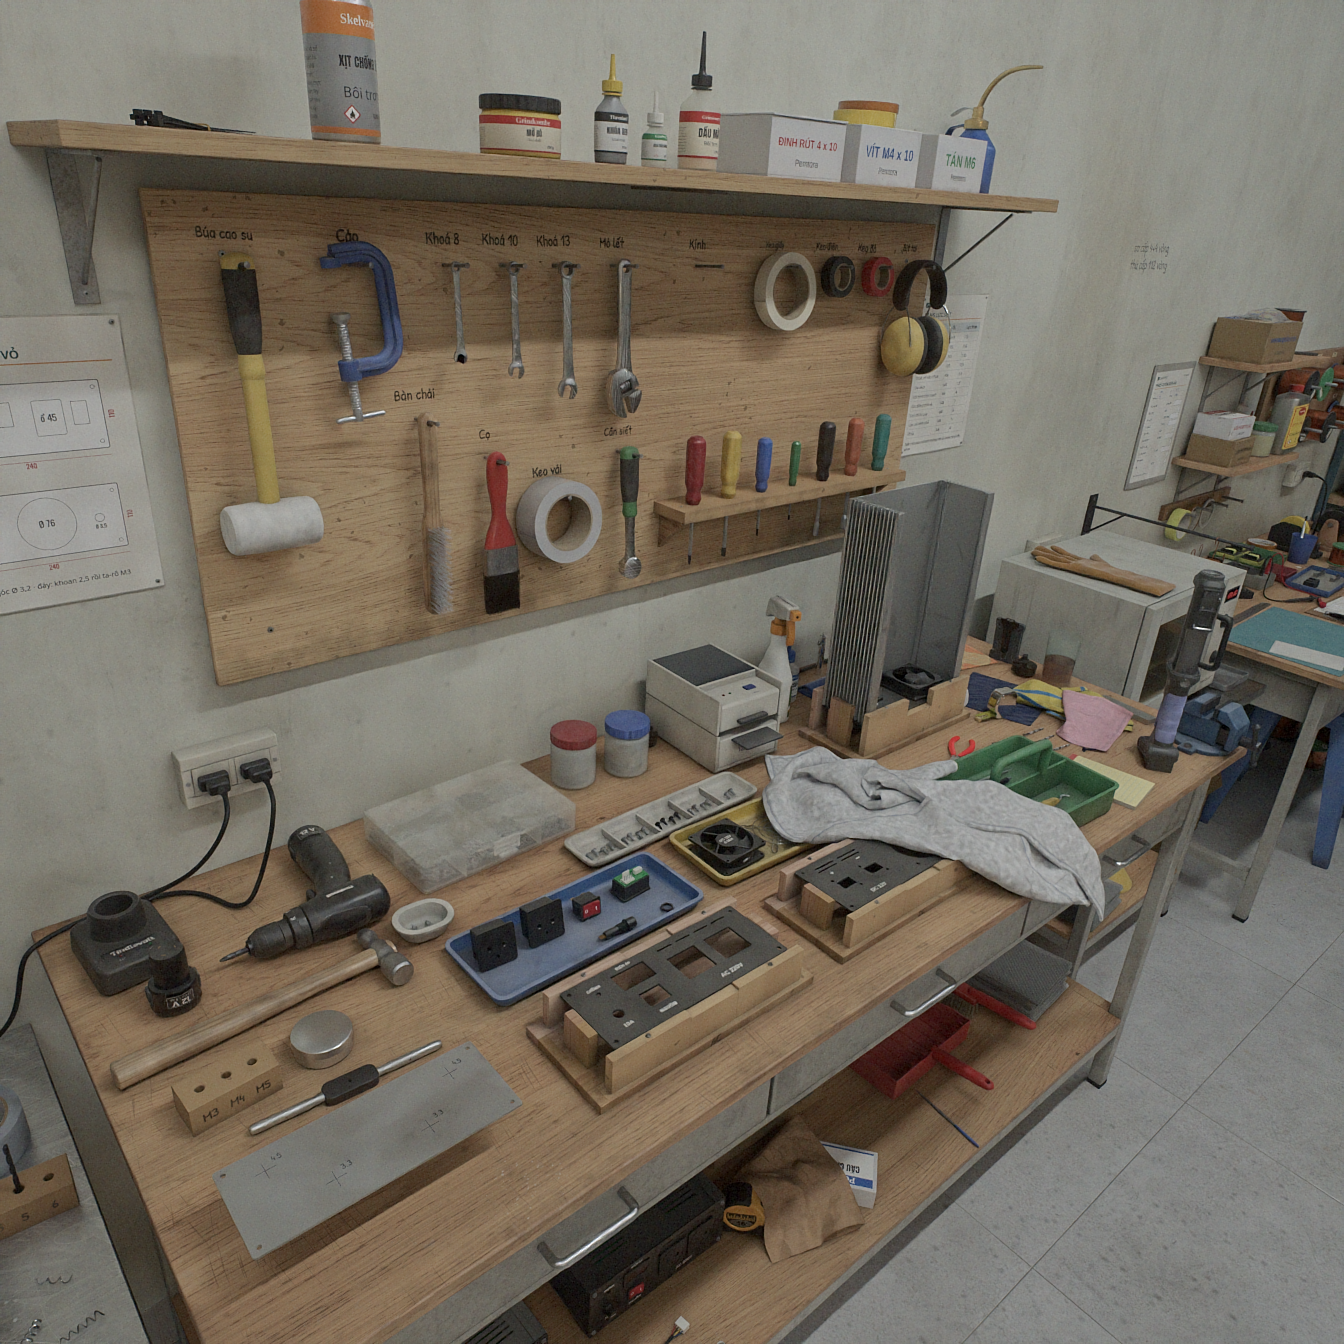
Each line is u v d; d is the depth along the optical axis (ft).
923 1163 5.789
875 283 5.512
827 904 4.168
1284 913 9.182
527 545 4.721
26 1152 3.608
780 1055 3.650
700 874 4.596
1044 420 7.589
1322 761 11.619
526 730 5.356
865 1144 5.885
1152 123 7.087
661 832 4.788
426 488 4.220
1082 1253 6.057
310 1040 3.483
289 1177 2.895
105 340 3.454
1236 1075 7.395
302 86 3.571
